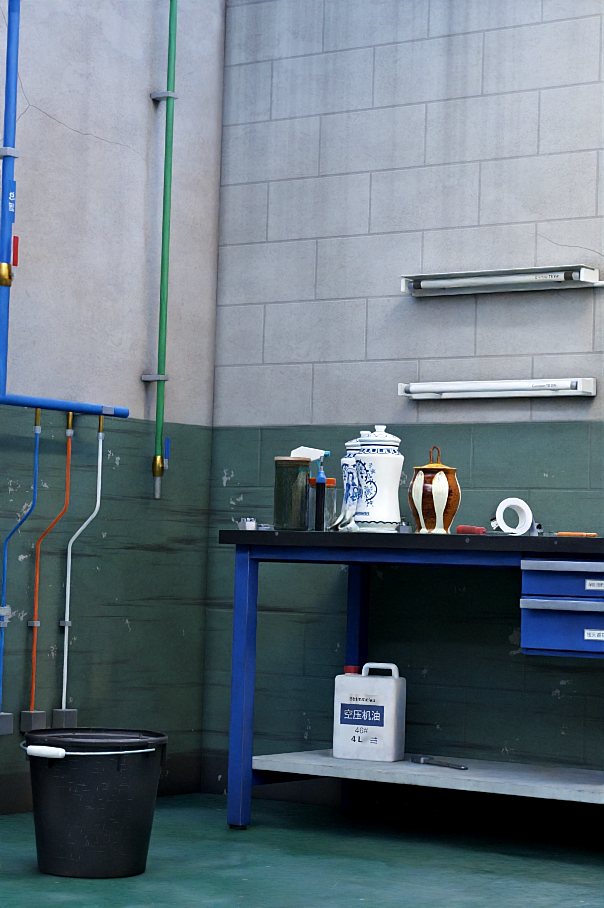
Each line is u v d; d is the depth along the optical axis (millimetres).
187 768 6948
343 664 6704
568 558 5496
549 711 6274
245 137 7044
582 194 6307
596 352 6251
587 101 6315
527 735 6312
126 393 6701
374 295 6714
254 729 6889
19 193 6304
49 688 6406
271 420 6919
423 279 6579
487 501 6435
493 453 6432
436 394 6528
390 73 6726
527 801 6300
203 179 7024
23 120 6319
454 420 6518
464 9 6580
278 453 6895
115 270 6659
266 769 6072
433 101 6627
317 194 6863
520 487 6372
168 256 6756
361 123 6779
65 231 6469
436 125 6615
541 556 5558
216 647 6996
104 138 6618
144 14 6778
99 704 6592
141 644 6758
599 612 5434
